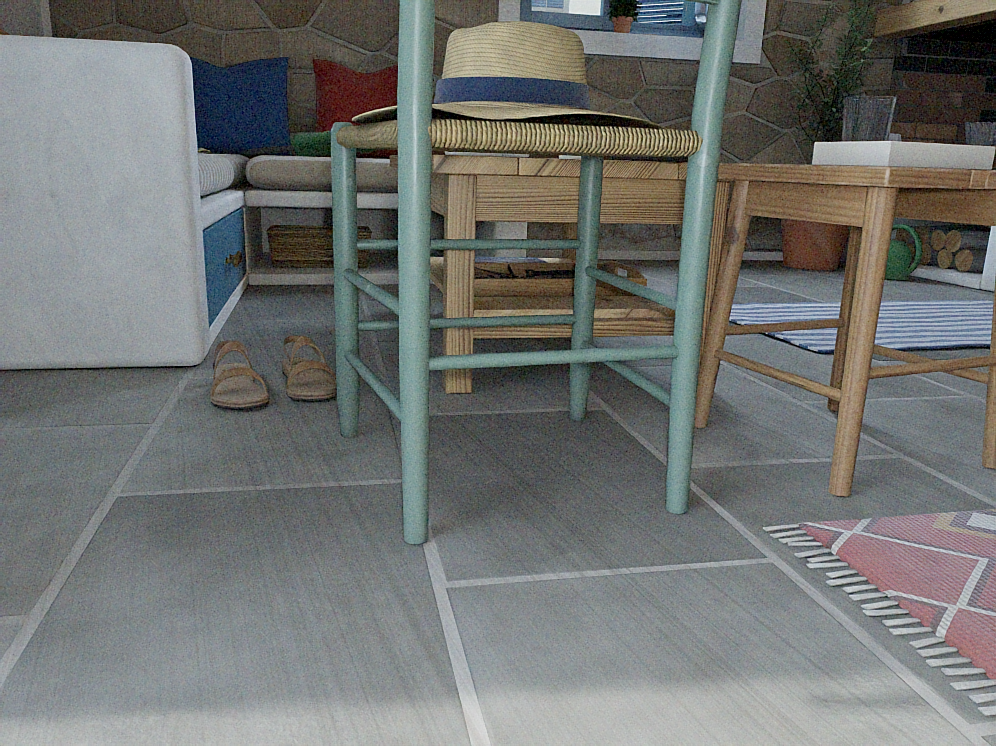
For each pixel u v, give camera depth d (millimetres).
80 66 1417
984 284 3006
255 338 1875
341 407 1215
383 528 934
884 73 3683
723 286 1257
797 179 1085
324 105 3114
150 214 1503
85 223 1484
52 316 1514
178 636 713
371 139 926
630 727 614
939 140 3773
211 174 1970
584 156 1234
